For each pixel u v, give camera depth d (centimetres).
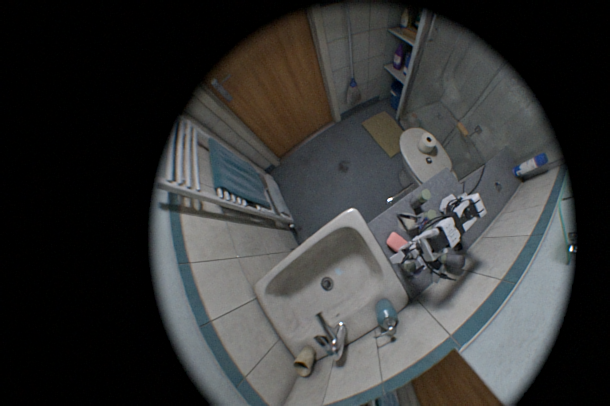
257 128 90.2
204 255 34.7
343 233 60.5
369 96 128.0
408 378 23.4
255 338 39.5
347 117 141.5
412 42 57.9
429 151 89.3
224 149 55.5
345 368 37.8
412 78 83.6
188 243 29.1
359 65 86.3
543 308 12.7
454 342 24.0
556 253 15.8
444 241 26.6
